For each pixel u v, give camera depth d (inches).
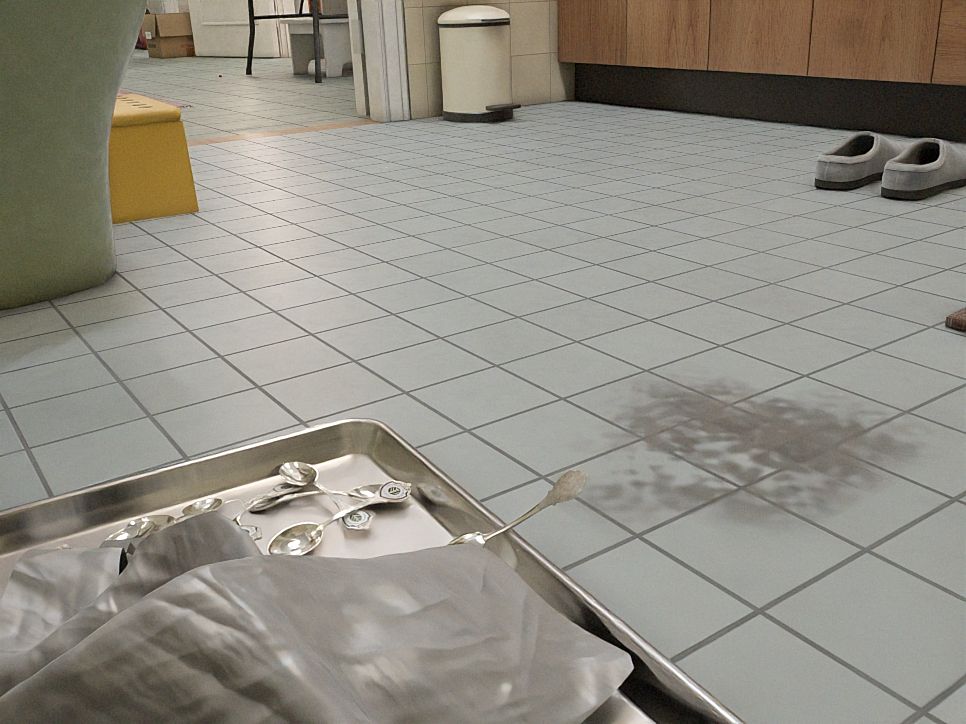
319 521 24.89
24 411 32.53
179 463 26.16
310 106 121.33
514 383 33.23
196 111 121.11
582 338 37.23
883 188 58.68
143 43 293.92
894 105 81.79
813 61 84.28
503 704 16.65
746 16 89.08
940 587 21.24
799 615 20.50
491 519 22.80
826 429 28.84
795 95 89.93
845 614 20.47
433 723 16.04
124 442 29.92
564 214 57.76
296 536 23.87
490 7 98.20
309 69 185.33
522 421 30.28
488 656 17.31
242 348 37.63
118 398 33.30
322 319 40.64
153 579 16.79
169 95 144.13
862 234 50.65
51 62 40.75
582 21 108.03
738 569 22.20
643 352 35.56
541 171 71.70
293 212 61.28
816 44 83.60
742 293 41.83
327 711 14.53
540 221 56.26
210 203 65.08
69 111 42.66
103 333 40.01
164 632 15.14
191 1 239.28
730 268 45.55
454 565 19.23
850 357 34.32
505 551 22.11
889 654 19.20
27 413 32.36
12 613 17.43
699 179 66.50
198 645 15.11
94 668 14.83
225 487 26.60
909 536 23.22
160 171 60.95
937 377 32.32
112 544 22.32
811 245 48.94
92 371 35.87
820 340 36.04
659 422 29.83
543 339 37.29
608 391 32.26
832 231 51.48
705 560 22.60
